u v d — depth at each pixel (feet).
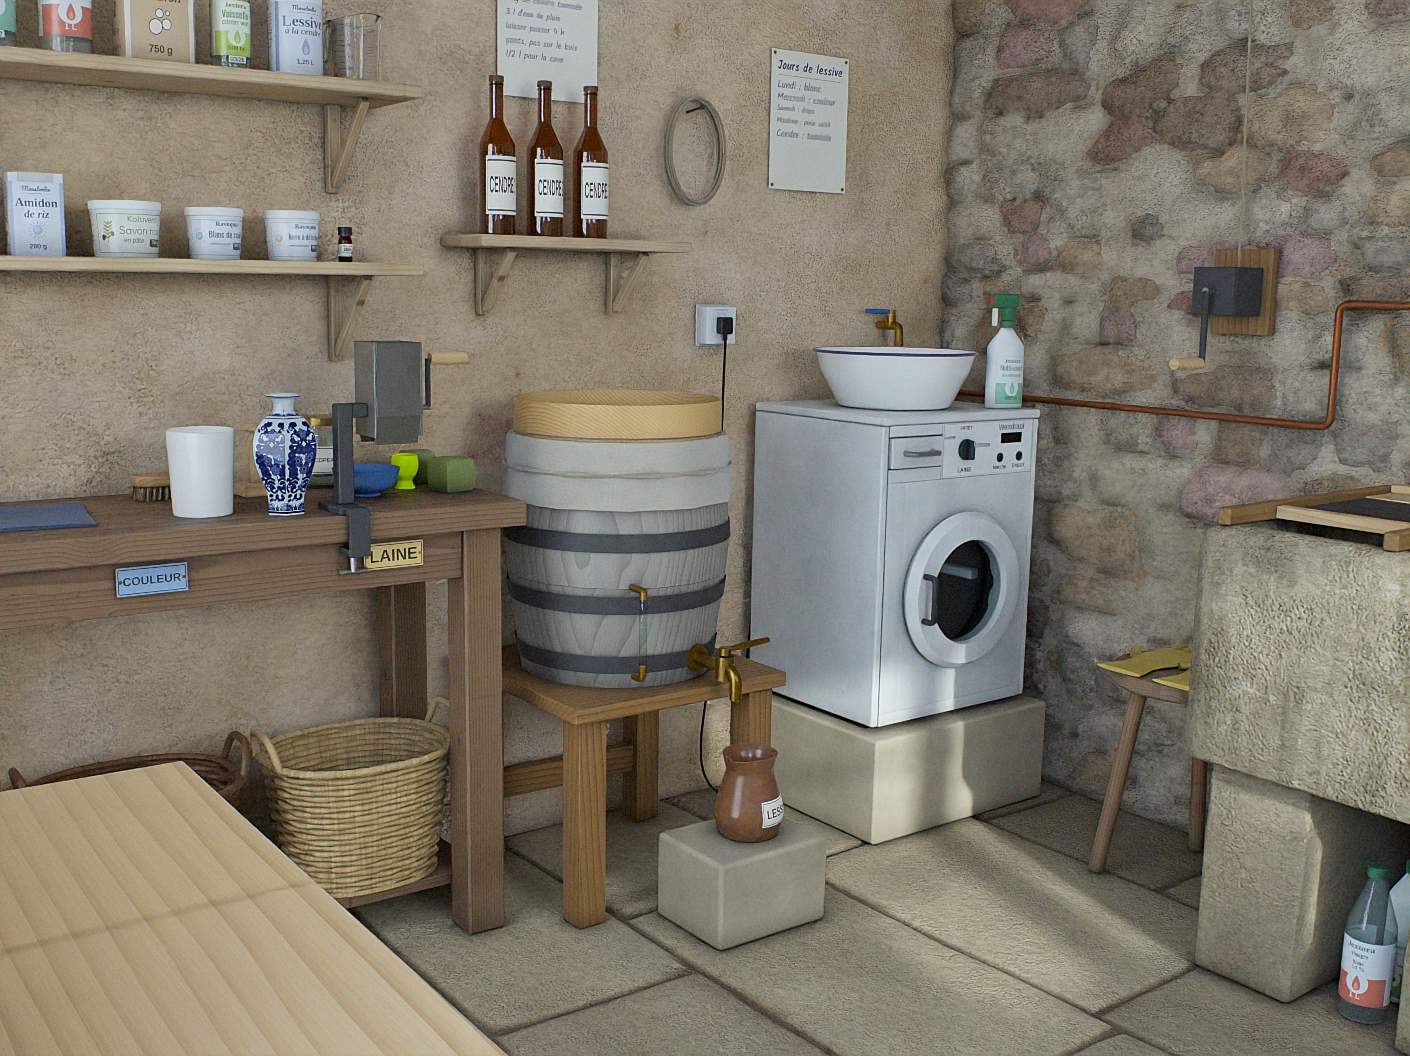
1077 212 11.100
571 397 9.920
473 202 9.575
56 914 2.260
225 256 8.091
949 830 10.606
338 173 8.778
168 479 8.203
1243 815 8.111
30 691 8.361
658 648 9.017
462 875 8.739
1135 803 11.087
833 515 10.457
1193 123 10.233
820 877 8.977
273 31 8.149
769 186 10.986
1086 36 10.876
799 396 11.539
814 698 10.809
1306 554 7.545
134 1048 1.868
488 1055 1.875
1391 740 7.242
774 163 10.983
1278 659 7.731
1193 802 10.150
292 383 9.000
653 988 8.138
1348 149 9.355
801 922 8.937
